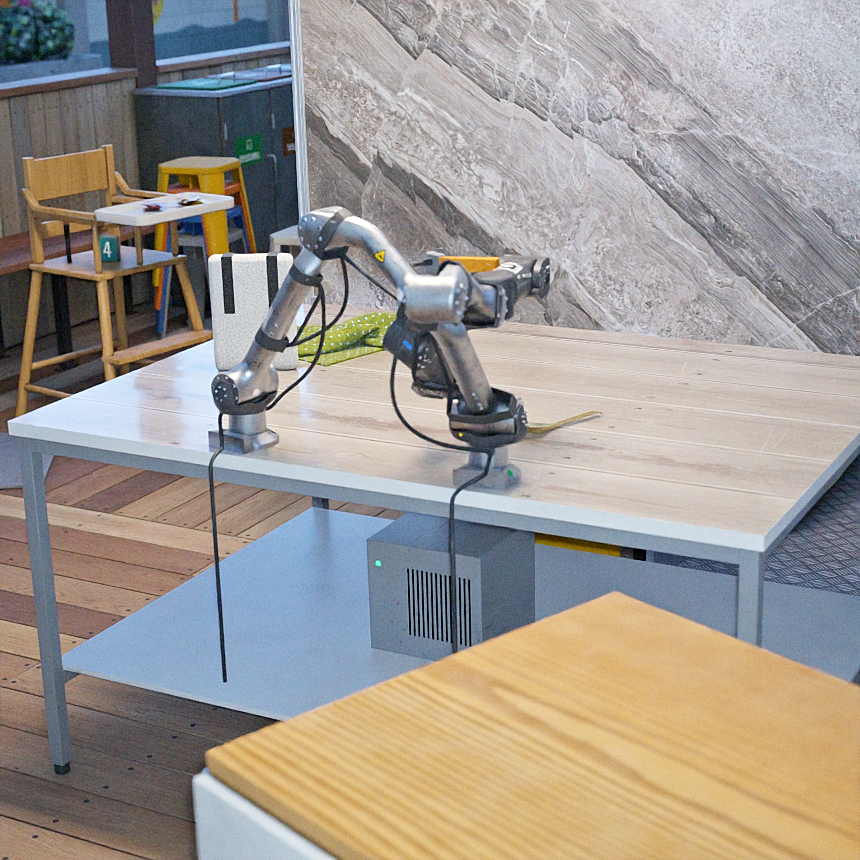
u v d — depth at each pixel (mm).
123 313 5663
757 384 3191
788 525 2584
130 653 3289
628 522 2533
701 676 1869
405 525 3280
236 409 2851
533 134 3570
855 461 4994
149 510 4744
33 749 3399
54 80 6593
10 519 4703
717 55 3336
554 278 3640
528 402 3116
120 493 4891
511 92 3568
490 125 3612
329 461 2813
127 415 3104
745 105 3337
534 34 3507
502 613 3223
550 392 3176
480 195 3670
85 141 6811
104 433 3000
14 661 3804
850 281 3333
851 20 3195
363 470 2764
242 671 3198
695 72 3366
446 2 3582
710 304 3486
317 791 1650
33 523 3141
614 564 3665
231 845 1692
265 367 2851
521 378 3275
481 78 3592
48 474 5075
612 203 3528
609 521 2548
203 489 4905
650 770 1671
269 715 3034
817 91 3262
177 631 3384
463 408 2656
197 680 3165
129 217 4931
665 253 3503
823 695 1816
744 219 3402
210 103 6826
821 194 3313
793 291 3394
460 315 2378
